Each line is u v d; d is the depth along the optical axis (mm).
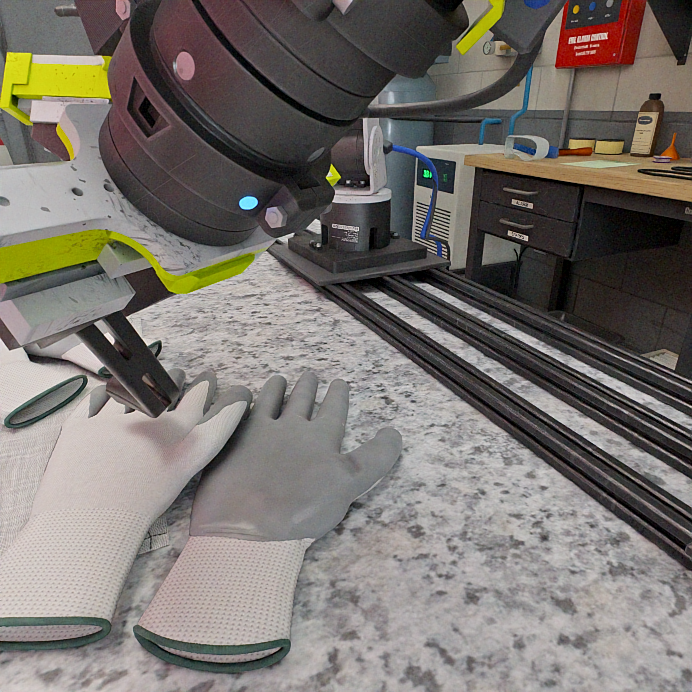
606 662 217
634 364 419
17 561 242
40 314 152
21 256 133
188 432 333
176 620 214
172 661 213
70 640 220
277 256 771
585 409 385
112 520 265
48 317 153
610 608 240
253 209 147
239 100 123
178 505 303
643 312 1970
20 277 143
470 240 1981
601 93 1968
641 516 281
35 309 151
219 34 118
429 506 301
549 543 275
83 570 237
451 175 2176
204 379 407
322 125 133
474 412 392
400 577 256
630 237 1632
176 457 300
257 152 135
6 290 142
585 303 2214
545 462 337
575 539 278
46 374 410
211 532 259
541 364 419
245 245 177
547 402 404
